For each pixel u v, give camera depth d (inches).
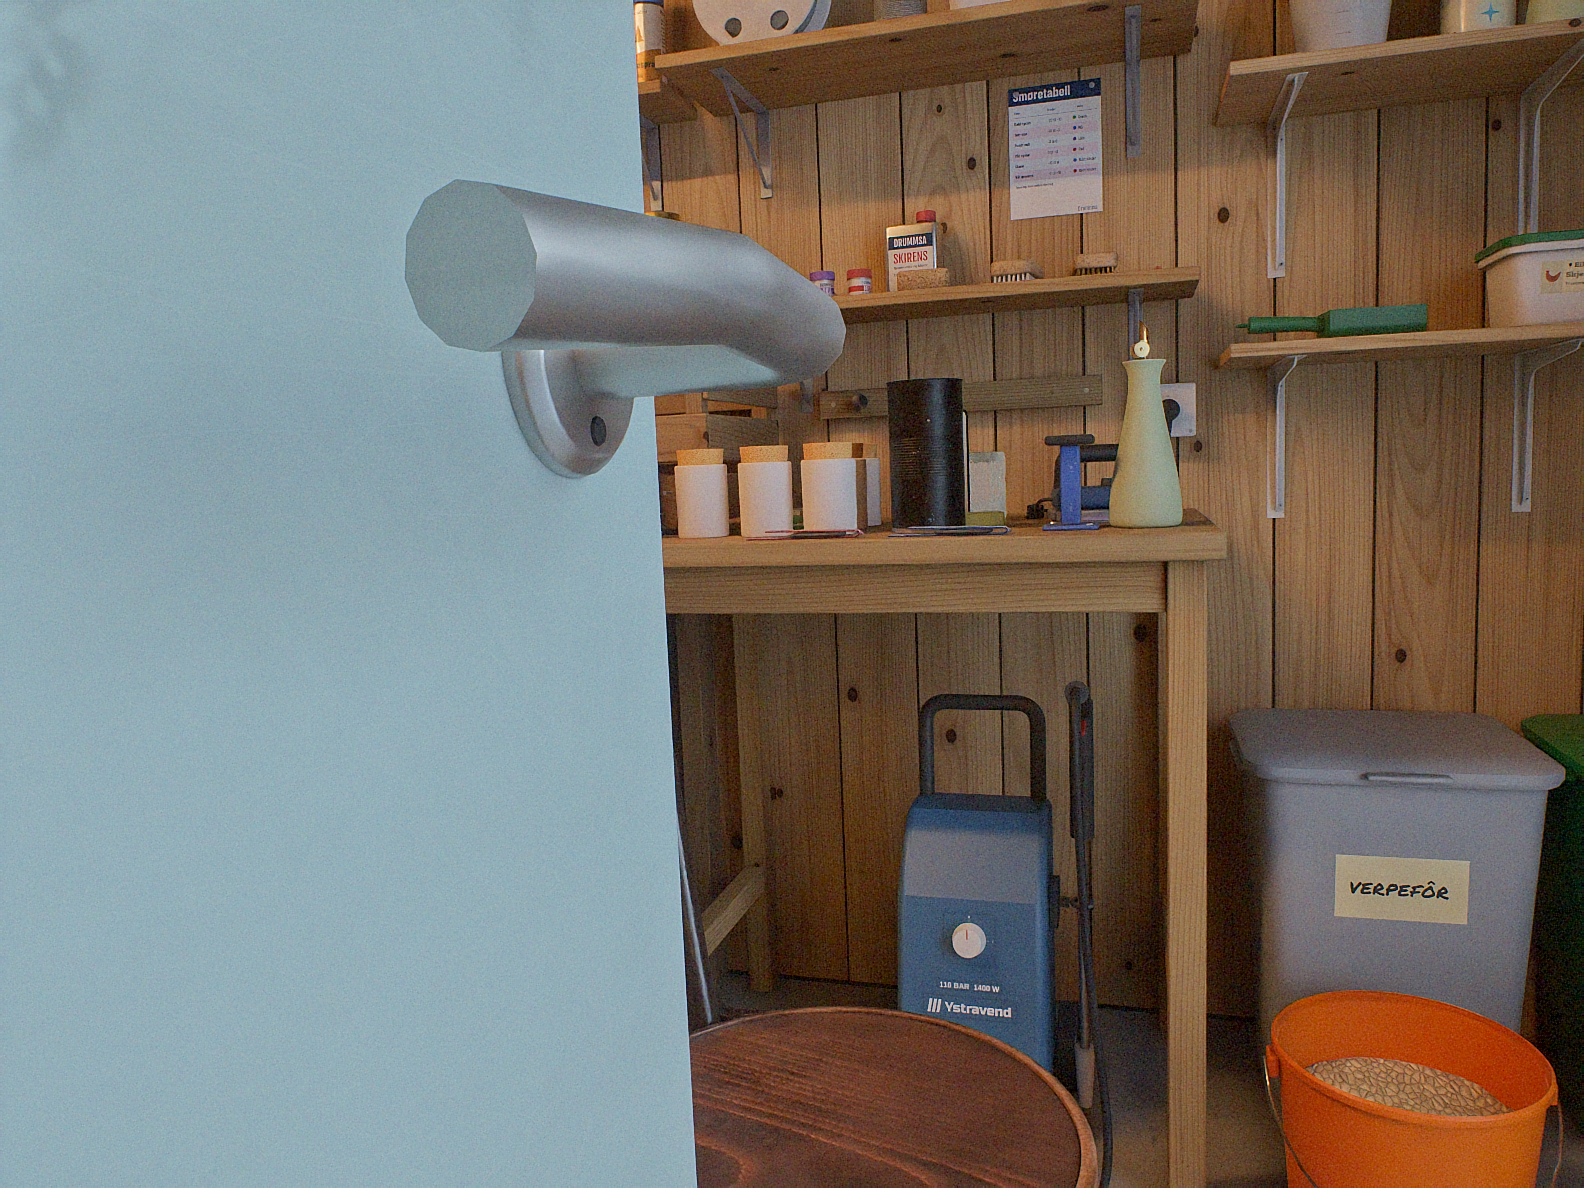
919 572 56.95
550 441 9.11
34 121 4.98
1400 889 58.55
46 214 5.04
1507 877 57.01
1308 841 59.50
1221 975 75.78
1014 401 74.25
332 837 6.83
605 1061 10.34
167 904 5.65
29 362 4.95
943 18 63.65
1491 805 56.67
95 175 5.28
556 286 4.74
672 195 80.50
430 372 7.84
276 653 6.40
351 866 6.99
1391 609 70.20
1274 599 72.29
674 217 76.26
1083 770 62.57
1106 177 72.07
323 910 6.75
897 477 58.63
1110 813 76.66
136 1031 5.46
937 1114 35.48
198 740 5.85
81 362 5.20
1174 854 54.55
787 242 78.49
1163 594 53.69
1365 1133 47.91
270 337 6.37
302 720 6.59
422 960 7.69
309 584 6.66
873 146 76.04
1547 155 65.04
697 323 6.03
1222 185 70.19
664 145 80.24
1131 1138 63.17
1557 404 66.36
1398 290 68.06
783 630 81.87
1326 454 70.25
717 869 83.93
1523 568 67.86
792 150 77.65
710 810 82.64
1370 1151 47.91
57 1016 5.05
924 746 68.49
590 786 10.11
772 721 82.93
